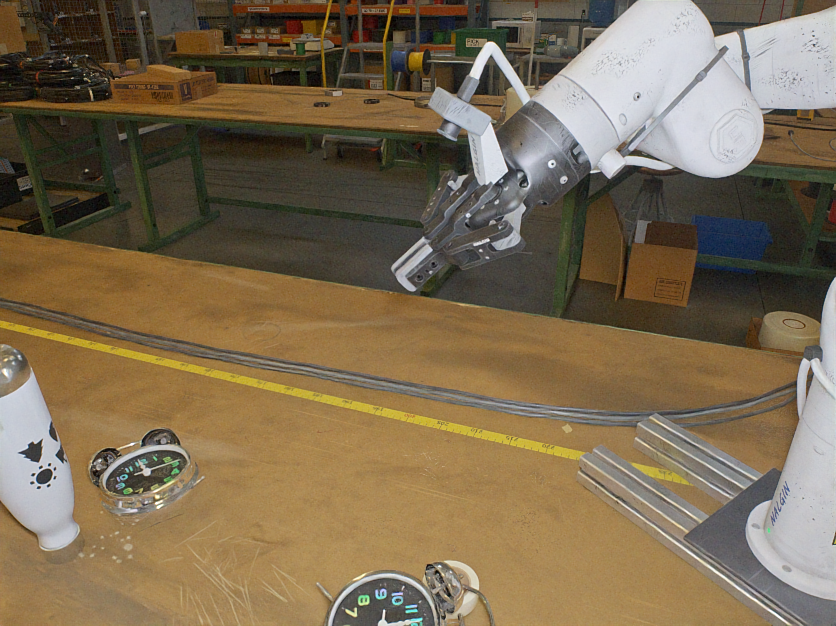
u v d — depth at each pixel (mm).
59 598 653
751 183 4985
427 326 1163
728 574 650
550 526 736
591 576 673
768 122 2783
